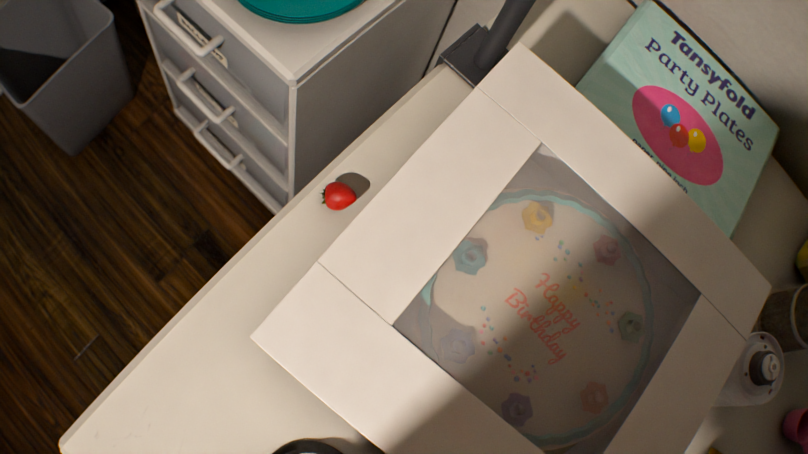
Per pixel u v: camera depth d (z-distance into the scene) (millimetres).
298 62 642
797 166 642
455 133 423
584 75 573
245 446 470
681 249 434
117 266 1189
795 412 541
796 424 527
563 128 439
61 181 1206
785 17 513
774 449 548
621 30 592
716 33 607
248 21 645
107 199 1216
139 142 1256
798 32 512
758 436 548
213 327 489
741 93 596
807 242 595
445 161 417
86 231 1193
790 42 530
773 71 578
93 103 1130
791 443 553
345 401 369
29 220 1173
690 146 563
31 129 1218
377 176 542
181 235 1228
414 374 380
